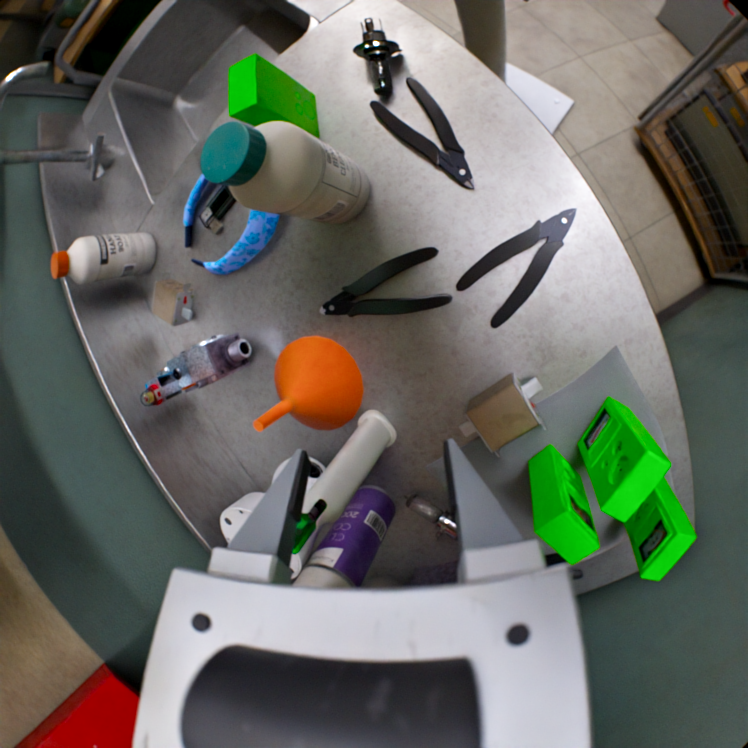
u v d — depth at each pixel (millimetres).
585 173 786
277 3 246
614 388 240
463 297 269
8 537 156
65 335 301
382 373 318
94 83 350
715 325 521
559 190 209
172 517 334
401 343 302
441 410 308
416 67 205
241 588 77
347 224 282
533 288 237
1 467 180
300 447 384
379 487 361
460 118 214
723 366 413
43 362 264
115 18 326
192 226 342
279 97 194
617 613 253
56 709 81
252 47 390
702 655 110
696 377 473
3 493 171
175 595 74
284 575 106
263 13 349
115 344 346
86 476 267
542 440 280
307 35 216
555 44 601
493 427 264
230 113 180
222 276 348
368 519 315
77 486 253
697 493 293
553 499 212
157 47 306
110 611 211
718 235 564
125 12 329
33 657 106
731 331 448
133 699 139
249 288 340
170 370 304
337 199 224
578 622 54
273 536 112
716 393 389
